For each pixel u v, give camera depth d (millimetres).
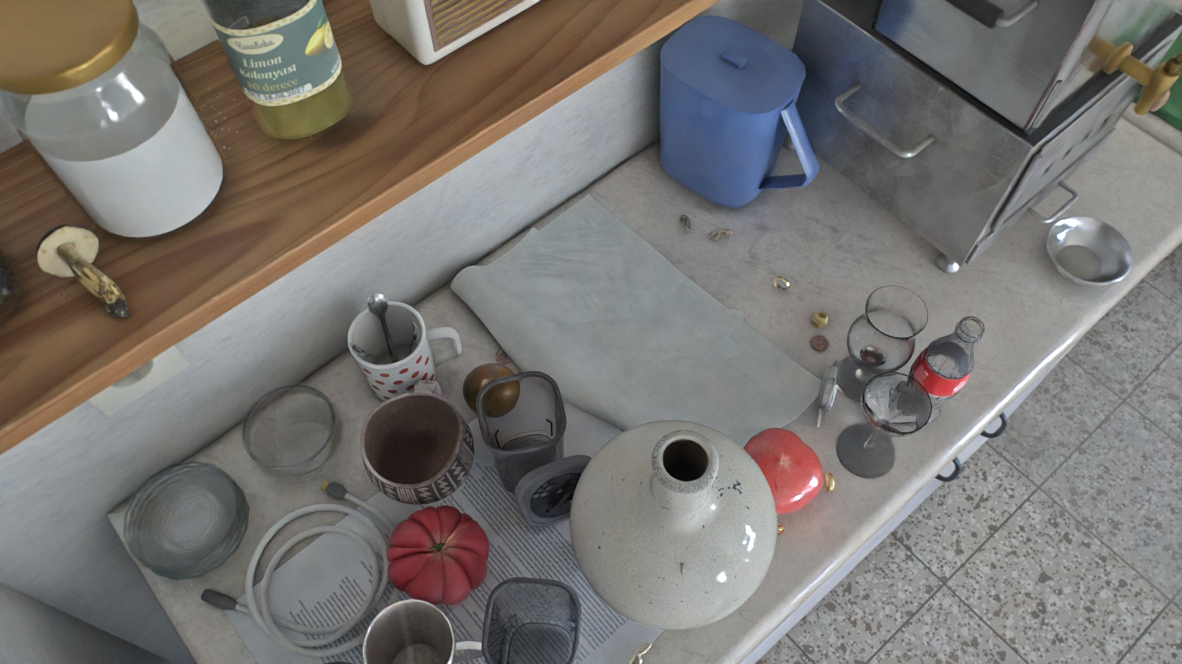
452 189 979
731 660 869
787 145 1173
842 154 1087
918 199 1030
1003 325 1042
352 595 900
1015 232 1106
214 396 947
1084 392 1968
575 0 680
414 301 1077
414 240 995
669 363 1021
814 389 1002
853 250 1097
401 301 1058
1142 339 2030
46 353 537
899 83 951
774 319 1051
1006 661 1696
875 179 1067
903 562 1791
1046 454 1899
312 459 974
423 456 965
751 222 1120
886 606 1750
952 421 984
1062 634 1719
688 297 1066
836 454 967
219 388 943
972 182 951
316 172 602
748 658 1293
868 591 1764
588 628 881
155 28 630
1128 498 1849
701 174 1100
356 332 957
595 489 788
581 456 885
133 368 547
